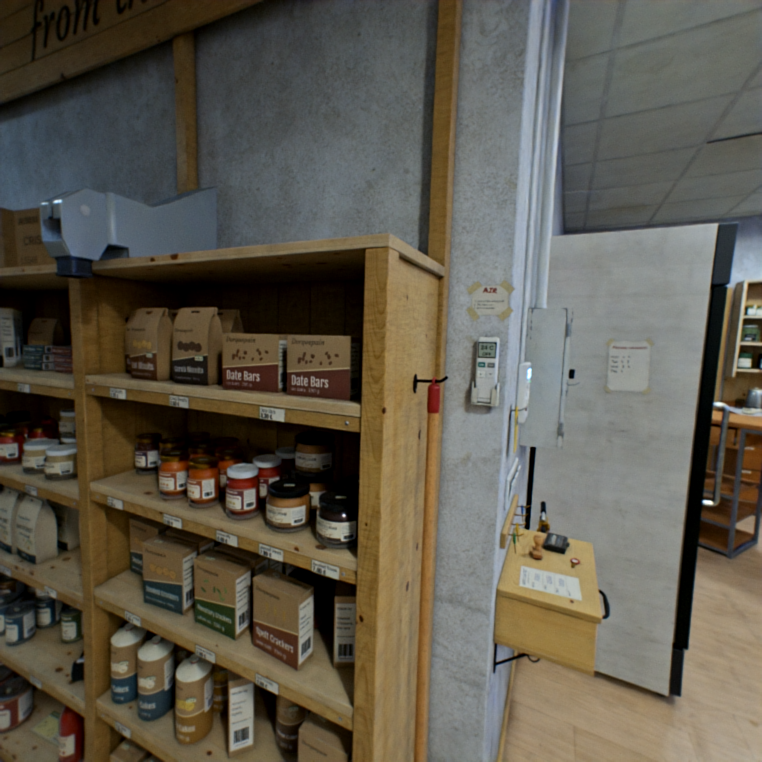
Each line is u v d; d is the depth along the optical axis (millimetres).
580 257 1746
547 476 1873
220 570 943
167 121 1379
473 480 1026
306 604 866
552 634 1025
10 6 1585
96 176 1561
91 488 1091
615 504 1763
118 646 1123
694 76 1988
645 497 1713
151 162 1428
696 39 1759
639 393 1693
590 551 1274
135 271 1016
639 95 2130
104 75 1493
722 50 1824
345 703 789
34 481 1212
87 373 1070
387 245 669
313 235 1169
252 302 1224
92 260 905
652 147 2677
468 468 1029
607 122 2386
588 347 1760
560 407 1320
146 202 1455
